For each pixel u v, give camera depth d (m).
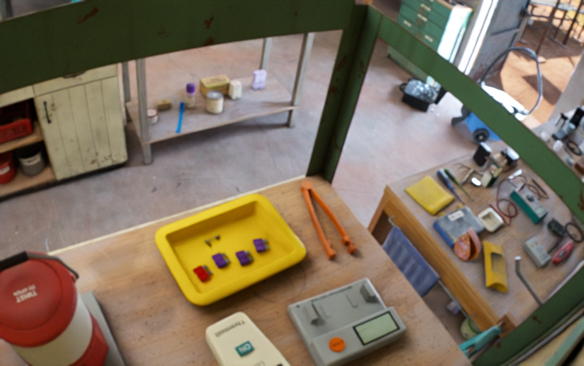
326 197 0.623
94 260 0.490
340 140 0.593
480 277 1.294
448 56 3.704
